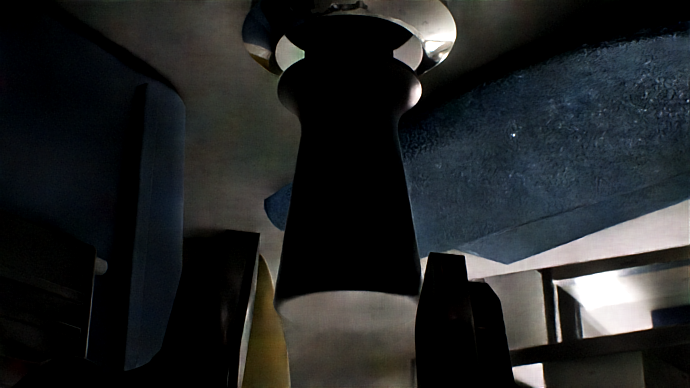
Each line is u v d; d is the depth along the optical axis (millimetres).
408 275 243
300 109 272
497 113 325
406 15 268
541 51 308
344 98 262
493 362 175
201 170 391
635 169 374
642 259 2079
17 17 269
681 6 270
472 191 397
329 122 261
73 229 268
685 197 405
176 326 173
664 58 301
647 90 320
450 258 193
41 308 232
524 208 409
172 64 316
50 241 239
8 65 262
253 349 435
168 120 316
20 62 266
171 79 325
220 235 457
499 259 476
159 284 293
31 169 260
